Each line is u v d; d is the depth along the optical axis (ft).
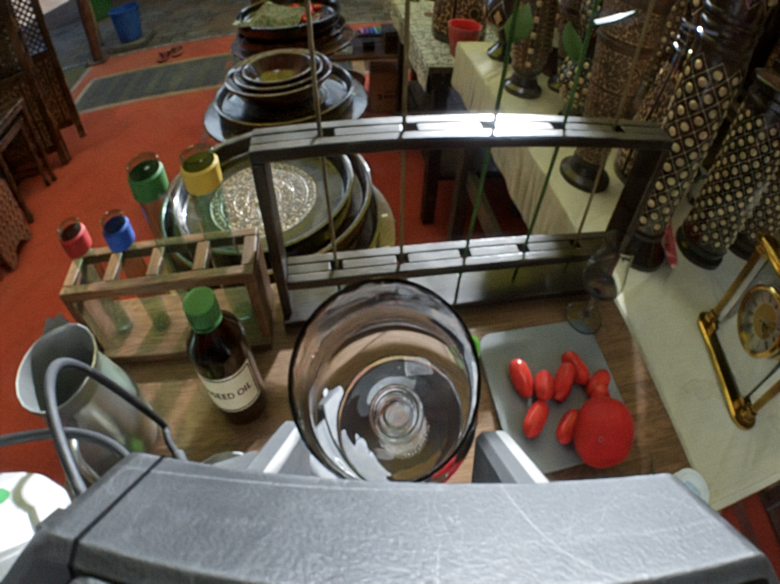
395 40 6.493
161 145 6.851
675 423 1.522
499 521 0.166
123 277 4.986
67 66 9.728
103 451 1.060
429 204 5.430
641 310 1.880
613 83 1.963
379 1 11.969
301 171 2.698
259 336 1.546
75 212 5.775
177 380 1.462
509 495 0.186
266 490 0.181
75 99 8.297
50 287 4.848
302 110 3.616
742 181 1.692
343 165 2.600
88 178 6.314
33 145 6.063
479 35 4.035
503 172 3.144
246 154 2.819
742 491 1.328
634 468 1.295
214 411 1.399
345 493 0.185
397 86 6.545
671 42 2.366
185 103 7.797
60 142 6.305
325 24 4.478
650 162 1.375
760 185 1.652
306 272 1.530
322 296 1.668
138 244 1.389
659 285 1.982
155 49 9.881
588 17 2.313
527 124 1.253
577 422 1.242
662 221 1.881
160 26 11.132
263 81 3.350
